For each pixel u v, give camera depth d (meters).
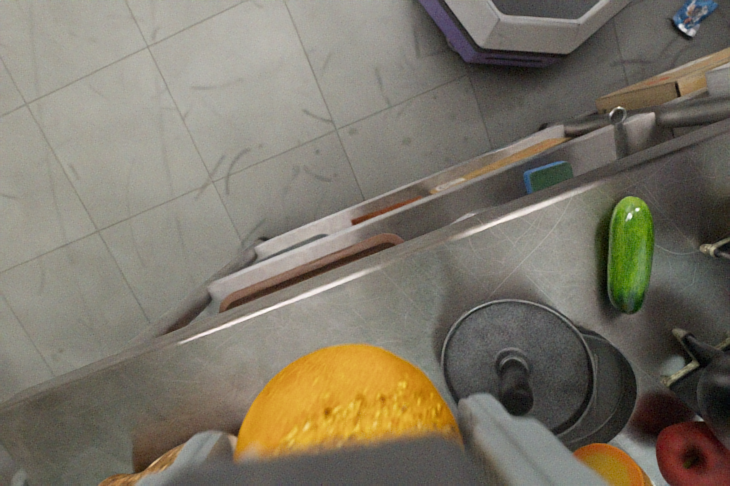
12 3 1.060
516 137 1.125
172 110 1.120
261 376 0.366
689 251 0.333
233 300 0.709
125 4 1.057
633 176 0.319
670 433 0.349
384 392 0.113
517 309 0.329
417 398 0.116
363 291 0.345
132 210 1.189
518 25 0.839
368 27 1.063
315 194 1.170
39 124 1.133
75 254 1.223
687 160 0.316
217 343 0.359
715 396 0.283
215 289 0.740
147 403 0.375
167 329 0.595
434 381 0.365
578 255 0.335
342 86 1.099
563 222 0.329
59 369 1.318
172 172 1.160
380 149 1.138
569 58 1.075
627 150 0.577
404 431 0.108
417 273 0.341
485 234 0.332
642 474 0.307
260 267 0.729
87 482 0.397
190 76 1.098
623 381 0.358
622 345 0.354
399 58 1.080
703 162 0.316
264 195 1.173
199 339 0.358
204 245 1.211
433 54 1.077
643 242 0.300
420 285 0.343
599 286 0.342
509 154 0.983
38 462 0.392
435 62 1.081
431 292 0.345
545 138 0.973
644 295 0.315
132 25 1.069
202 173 1.160
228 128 1.129
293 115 1.119
